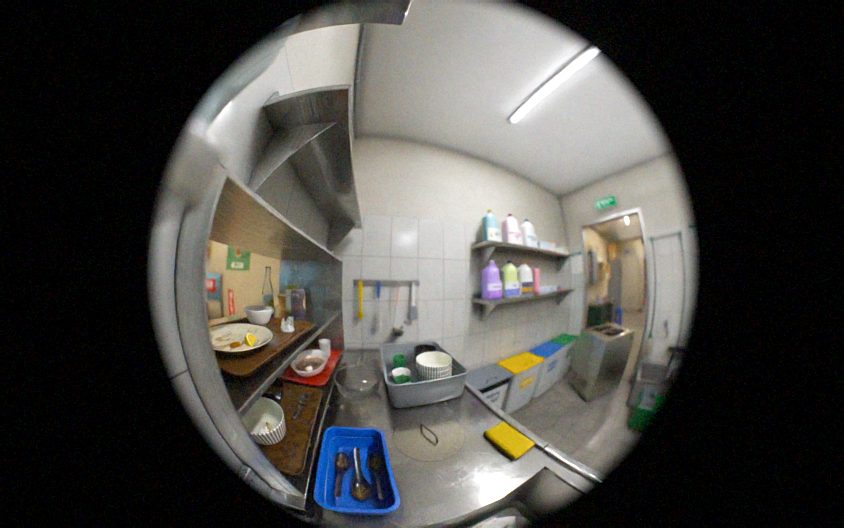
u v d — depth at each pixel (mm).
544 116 721
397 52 396
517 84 527
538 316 1550
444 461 232
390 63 480
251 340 213
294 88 163
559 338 1560
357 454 212
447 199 1324
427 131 1170
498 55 340
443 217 1298
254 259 848
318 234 709
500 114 865
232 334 200
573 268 1766
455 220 1327
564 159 1125
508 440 255
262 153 184
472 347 1282
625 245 2813
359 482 131
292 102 140
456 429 364
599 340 887
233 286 752
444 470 198
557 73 274
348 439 260
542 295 1257
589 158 912
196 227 52
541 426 747
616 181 873
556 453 131
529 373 1133
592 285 2196
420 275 1208
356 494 90
